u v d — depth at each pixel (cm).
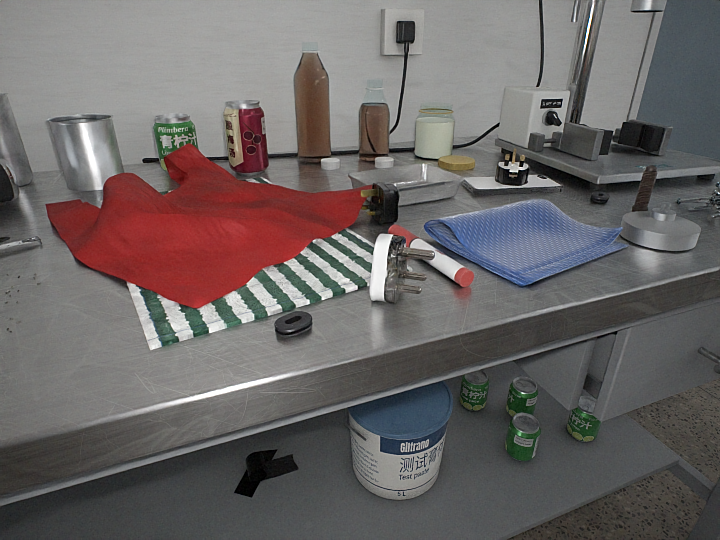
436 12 101.0
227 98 92.5
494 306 41.0
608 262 49.1
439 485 96.7
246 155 76.8
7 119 69.0
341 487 96.2
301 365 33.5
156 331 36.6
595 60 122.1
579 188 73.1
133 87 85.7
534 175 76.4
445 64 106.8
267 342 36.0
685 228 51.8
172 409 30.3
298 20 91.4
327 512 91.2
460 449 105.2
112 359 34.1
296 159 89.7
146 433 30.3
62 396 30.6
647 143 81.5
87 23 79.3
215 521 89.4
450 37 104.5
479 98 113.8
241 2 86.5
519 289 43.8
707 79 196.7
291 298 41.3
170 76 87.2
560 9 112.0
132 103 86.7
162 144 76.6
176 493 94.8
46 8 76.4
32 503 92.7
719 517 95.8
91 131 68.2
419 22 96.8
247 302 40.6
